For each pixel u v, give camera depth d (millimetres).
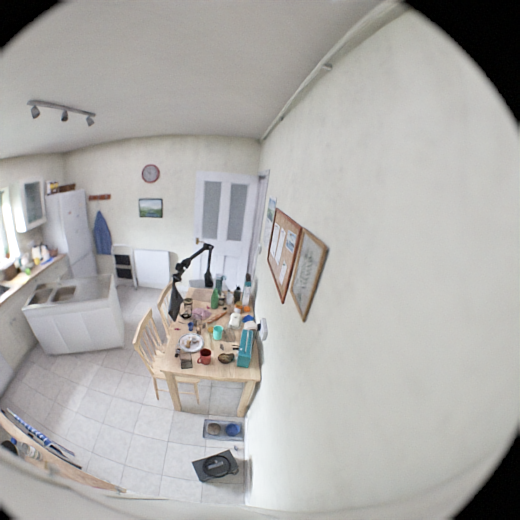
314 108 608
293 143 935
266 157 1862
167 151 2360
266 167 1836
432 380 162
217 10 196
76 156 2247
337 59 330
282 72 589
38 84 280
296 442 547
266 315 1371
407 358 227
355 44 207
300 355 696
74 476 371
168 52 436
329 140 527
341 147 459
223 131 2042
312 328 631
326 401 449
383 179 306
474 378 88
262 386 1206
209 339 1532
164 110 1244
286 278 968
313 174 686
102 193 2607
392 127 238
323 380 494
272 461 709
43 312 1463
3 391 963
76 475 381
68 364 1724
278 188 1287
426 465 92
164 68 575
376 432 235
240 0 145
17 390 1112
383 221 321
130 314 2726
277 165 1336
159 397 1693
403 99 174
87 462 887
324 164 585
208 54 482
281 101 959
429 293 203
